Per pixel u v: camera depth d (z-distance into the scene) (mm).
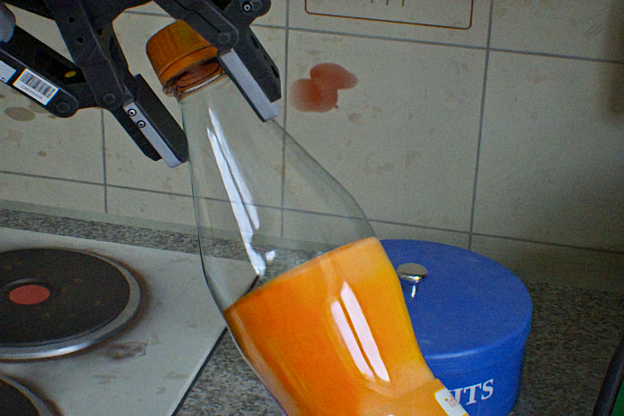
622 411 778
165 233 1080
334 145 1022
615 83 949
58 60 534
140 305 957
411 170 1015
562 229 1005
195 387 872
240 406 853
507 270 893
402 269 853
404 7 963
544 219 1005
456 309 839
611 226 995
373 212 1038
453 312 836
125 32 1025
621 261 1004
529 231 1012
